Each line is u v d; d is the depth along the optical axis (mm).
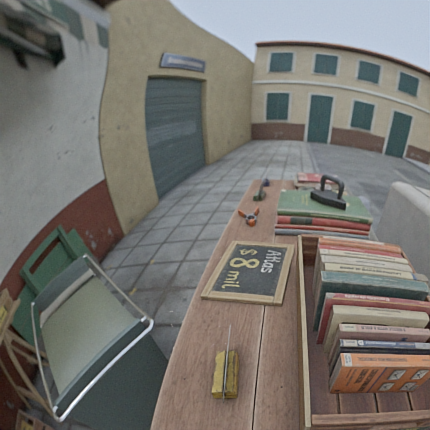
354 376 384
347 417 310
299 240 569
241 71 3581
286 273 630
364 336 396
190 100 2434
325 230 770
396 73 4002
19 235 601
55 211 989
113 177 1632
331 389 427
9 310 522
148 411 852
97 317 694
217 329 521
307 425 306
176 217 2483
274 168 4072
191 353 480
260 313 557
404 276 430
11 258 595
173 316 1526
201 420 401
